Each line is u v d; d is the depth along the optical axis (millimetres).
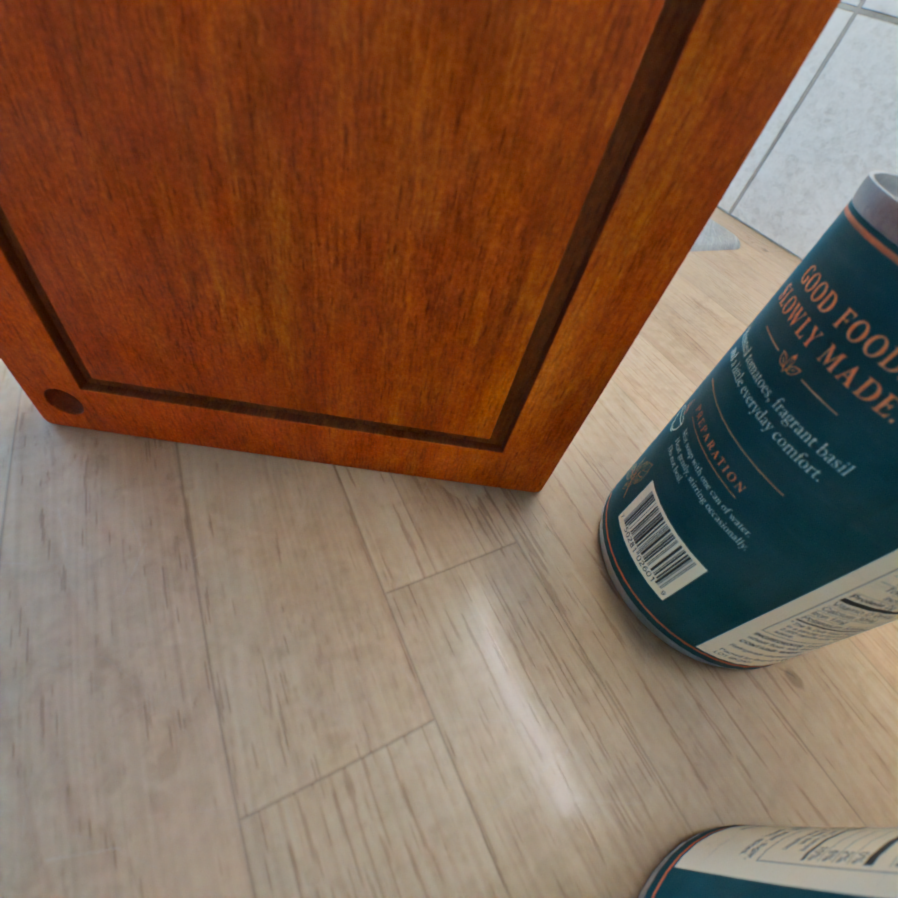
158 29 57
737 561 89
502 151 69
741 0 54
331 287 88
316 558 114
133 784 77
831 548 74
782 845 67
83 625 92
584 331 94
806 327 72
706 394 97
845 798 100
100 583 98
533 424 117
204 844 74
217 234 80
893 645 131
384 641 104
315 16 56
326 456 130
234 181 72
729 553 90
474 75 61
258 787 81
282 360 102
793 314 75
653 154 68
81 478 114
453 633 108
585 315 91
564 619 116
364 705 94
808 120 326
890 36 273
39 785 74
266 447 128
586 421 170
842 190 319
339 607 107
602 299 88
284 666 96
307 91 63
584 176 71
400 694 97
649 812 91
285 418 119
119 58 59
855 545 72
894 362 59
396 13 56
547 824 87
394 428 124
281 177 72
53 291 89
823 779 102
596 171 71
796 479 75
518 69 61
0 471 110
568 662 109
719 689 112
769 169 358
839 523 72
